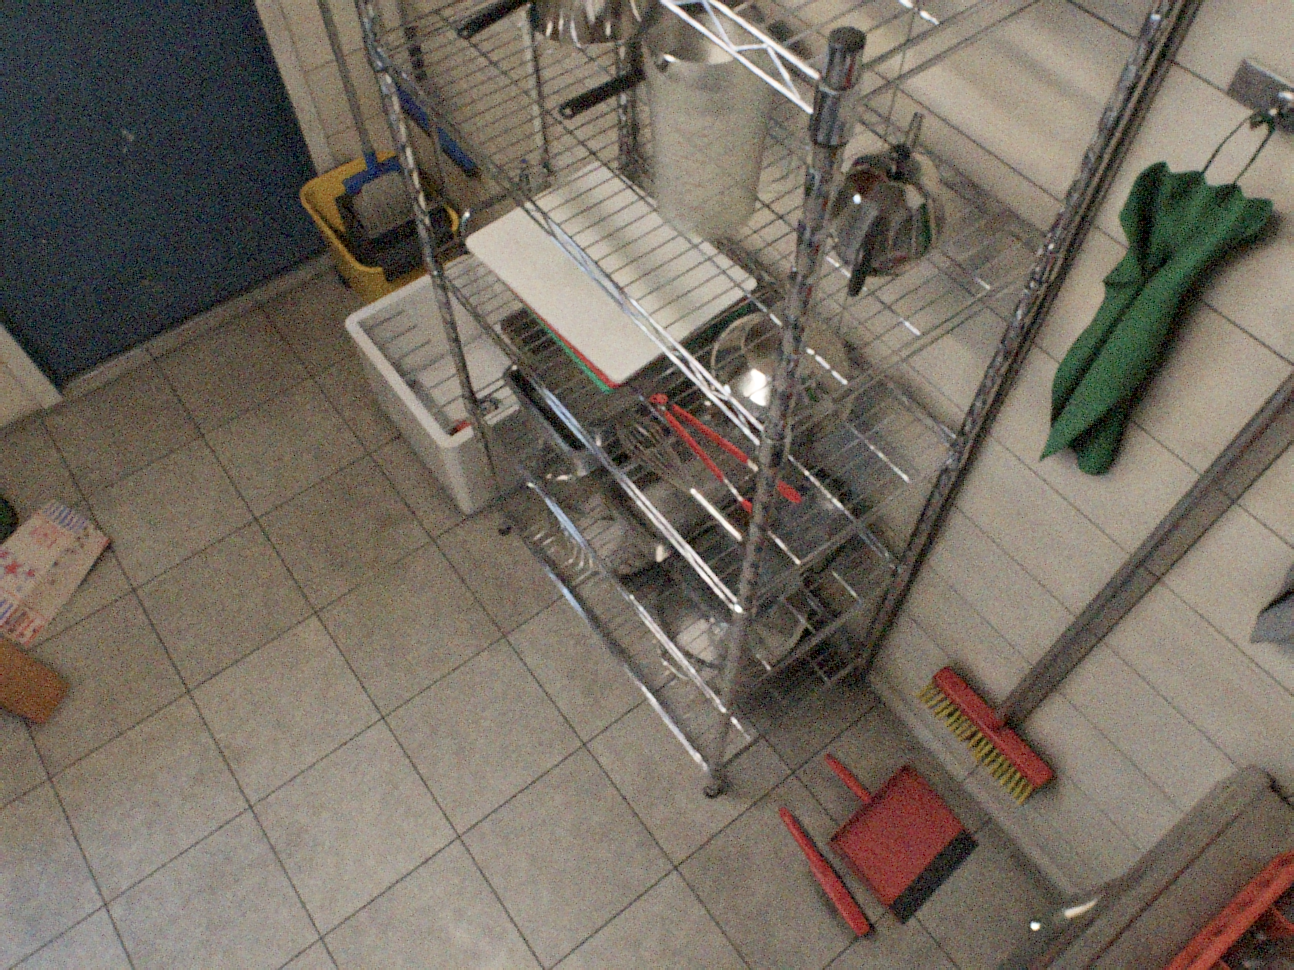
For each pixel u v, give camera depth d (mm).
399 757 2209
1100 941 1184
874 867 2064
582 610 2214
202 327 2882
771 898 2040
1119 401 1107
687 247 1633
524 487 2420
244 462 2632
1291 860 1211
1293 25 819
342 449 2648
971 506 1561
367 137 2382
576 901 2044
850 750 2198
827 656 2315
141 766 2209
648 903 2040
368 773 2191
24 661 2153
